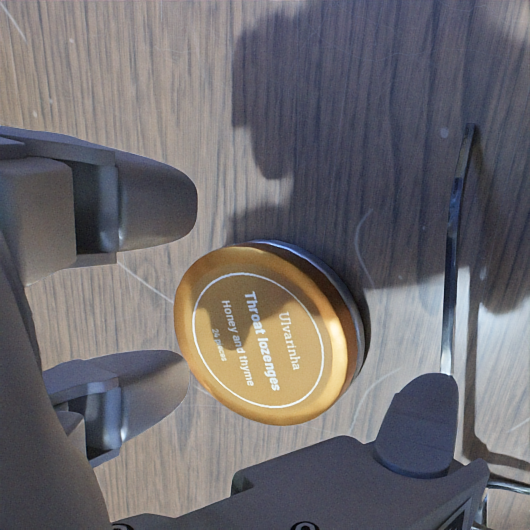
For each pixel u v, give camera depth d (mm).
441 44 150
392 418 91
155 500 260
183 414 232
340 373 182
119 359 138
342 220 178
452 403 105
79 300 216
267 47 160
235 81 166
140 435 243
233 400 196
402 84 157
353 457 76
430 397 106
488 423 202
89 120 181
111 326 218
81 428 113
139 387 136
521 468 208
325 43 156
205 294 178
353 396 209
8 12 170
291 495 65
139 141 181
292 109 166
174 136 177
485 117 156
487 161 161
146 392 138
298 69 160
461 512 79
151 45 166
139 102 175
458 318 186
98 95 177
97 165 105
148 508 264
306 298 171
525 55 147
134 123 178
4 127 95
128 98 175
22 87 181
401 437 85
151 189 117
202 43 163
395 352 197
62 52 173
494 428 203
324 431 220
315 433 221
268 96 166
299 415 193
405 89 157
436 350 193
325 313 173
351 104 162
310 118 166
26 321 51
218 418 228
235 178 180
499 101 153
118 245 115
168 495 257
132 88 173
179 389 153
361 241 180
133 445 246
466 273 178
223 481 245
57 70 176
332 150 169
